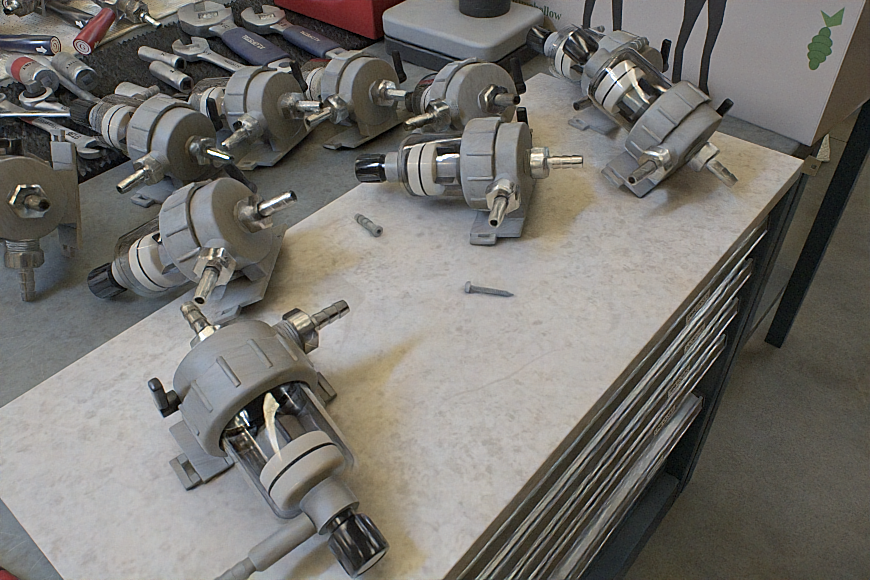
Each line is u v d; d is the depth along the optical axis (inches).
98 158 26.56
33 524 14.79
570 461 26.28
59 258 22.49
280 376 14.10
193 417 14.05
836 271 74.73
